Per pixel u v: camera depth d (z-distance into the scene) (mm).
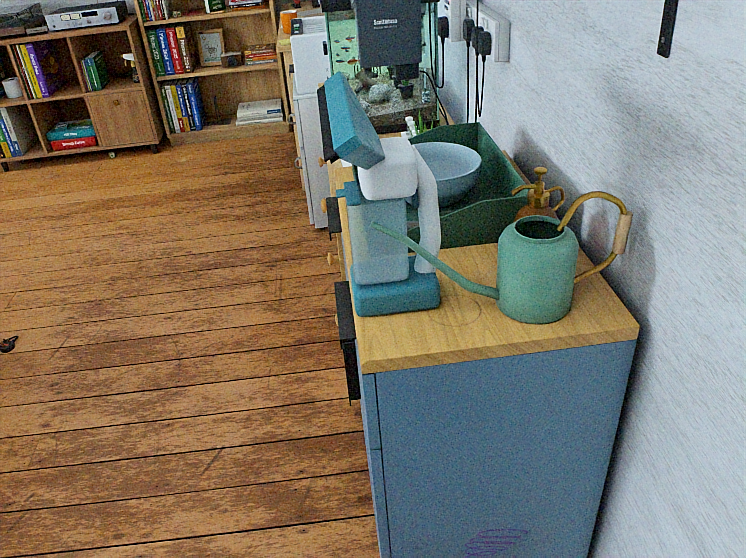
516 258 843
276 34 3610
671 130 763
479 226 1064
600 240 1016
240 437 1819
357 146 682
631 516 1009
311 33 2536
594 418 964
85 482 1713
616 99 899
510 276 865
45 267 2746
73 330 2327
